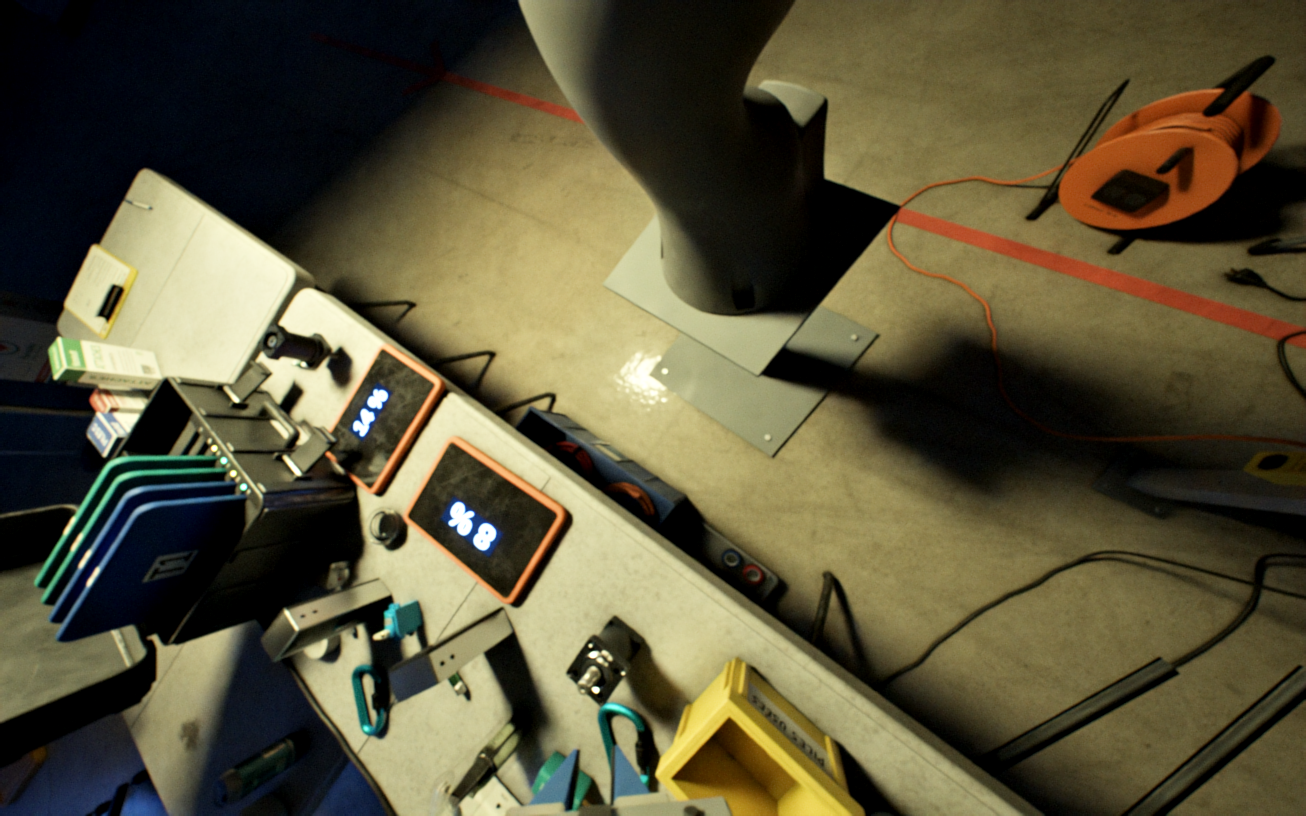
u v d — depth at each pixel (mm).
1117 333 915
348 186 1919
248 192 2201
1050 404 937
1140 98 963
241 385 639
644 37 188
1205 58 933
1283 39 893
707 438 1188
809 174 452
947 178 1075
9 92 3836
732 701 320
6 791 2086
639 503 1223
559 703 456
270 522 511
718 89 225
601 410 1314
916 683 945
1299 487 594
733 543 1123
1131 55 981
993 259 1015
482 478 518
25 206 3275
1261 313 844
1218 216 887
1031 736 867
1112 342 916
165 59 2793
